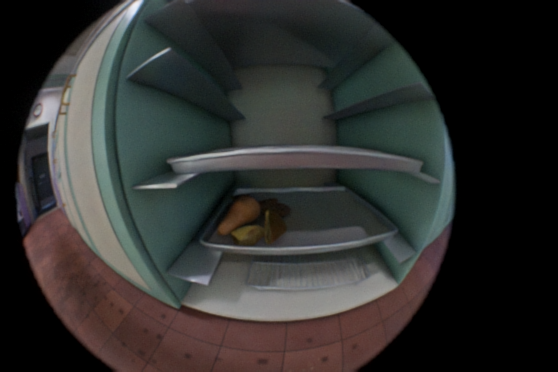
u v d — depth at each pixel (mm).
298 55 243
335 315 184
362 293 141
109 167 116
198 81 184
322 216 315
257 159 151
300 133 567
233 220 293
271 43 206
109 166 115
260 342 174
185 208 278
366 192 327
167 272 195
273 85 518
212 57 267
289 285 222
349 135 403
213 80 407
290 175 640
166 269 196
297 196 466
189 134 291
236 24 137
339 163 129
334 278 217
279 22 119
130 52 84
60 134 179
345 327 130
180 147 261
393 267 133
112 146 116
